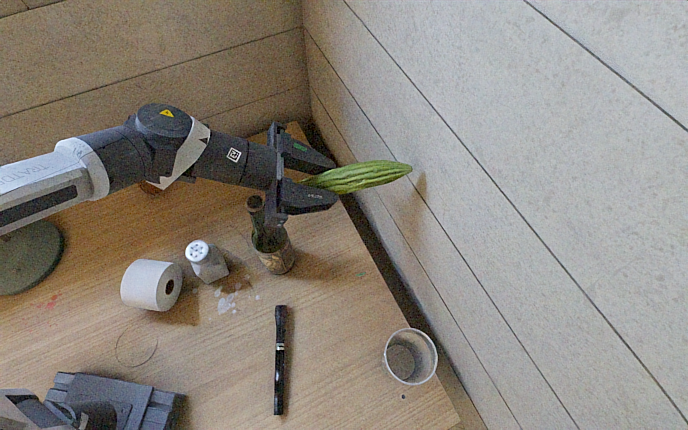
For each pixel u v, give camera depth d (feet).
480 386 1.748
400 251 2.107
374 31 1.364
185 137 1.174
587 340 0.930
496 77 0.876
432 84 1.144
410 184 1.606
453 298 1.646
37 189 0.850
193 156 1.210
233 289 2.075
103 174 0.976
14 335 1.946
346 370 1.856
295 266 2.145
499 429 1.733
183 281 2.099
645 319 0.745
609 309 0.824
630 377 0.842
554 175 0.825
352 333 1.950
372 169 1.412
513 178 0.960
